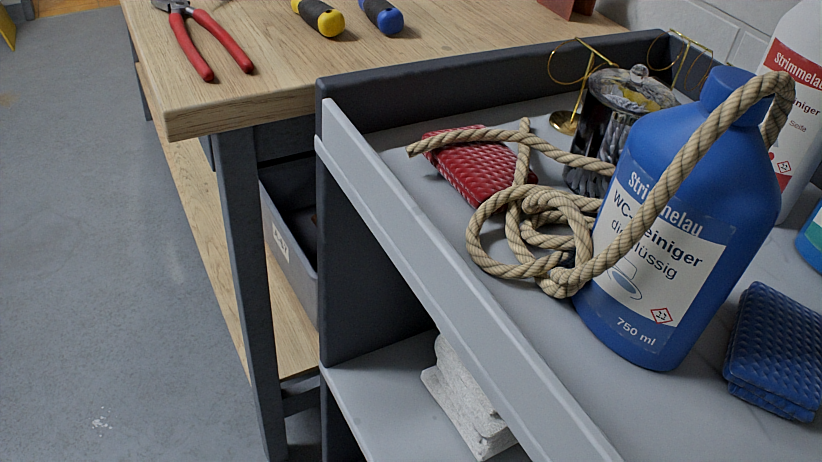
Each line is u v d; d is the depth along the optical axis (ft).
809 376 1.168
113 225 5.514
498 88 2.044
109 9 9.407
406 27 2.405
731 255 1.013
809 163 1.553
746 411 1.201
